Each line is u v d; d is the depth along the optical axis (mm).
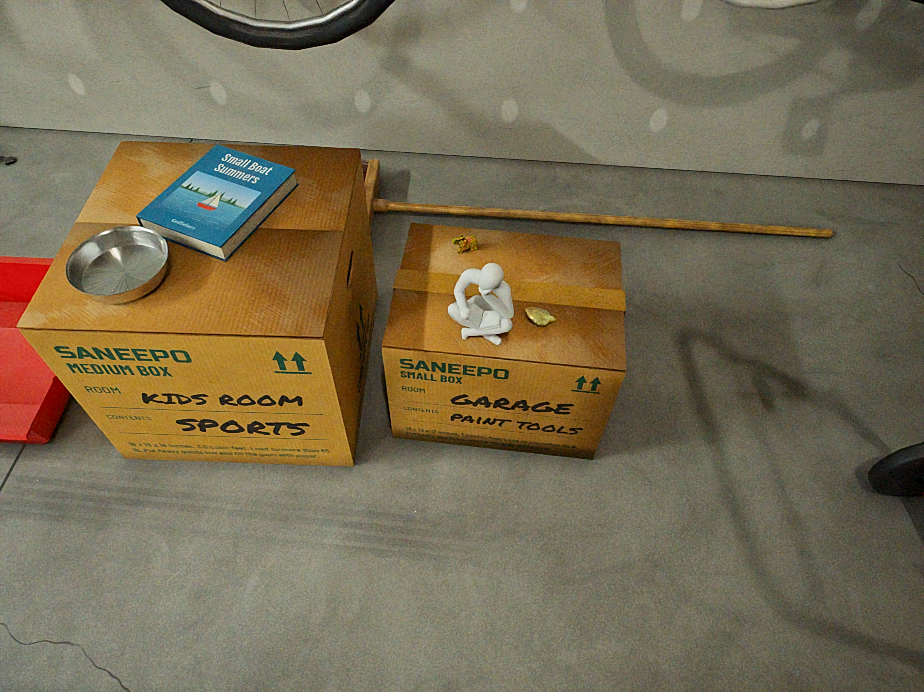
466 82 1741
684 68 1661
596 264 1222
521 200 1808
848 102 1697
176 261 1064
